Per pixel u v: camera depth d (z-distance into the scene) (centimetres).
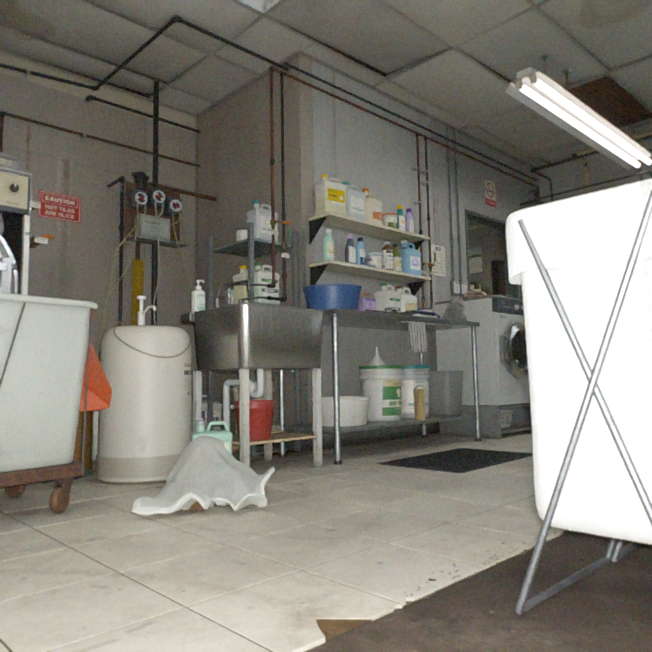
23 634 113.2
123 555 163.5
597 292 113.6
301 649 105.2
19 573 149.7
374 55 425.1
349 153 445.2
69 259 428.1
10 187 274.5
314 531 185.2
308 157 414.6
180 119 503.1
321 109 427.9
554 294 117.0
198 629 113.9
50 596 133.1
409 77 452.8
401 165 489.2
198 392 320.6
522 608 117.0
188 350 301.1
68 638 111.0
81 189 438.5
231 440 282.9
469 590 133.0
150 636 111.2
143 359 282.0
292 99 419.4
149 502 220.5
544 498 119.3
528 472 288.6
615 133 501.3
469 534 178.3
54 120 428.9
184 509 212.6
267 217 397.8
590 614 117.6
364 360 437.7
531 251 121.0
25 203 280.0
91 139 447.1
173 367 289.4
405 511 210.2
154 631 113.4
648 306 106.7
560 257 116.6
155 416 281.4
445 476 281.9
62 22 373.8
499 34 399.0
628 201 107.9
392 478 279.1
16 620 119.9
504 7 368.6
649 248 105.0
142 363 281.8
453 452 362.5
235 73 443.5
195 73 442.5
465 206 553.2
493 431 444.9
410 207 493.1
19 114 412.3
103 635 112.0
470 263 828.3
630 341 108.7
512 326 458.6
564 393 117.3
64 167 431.1
